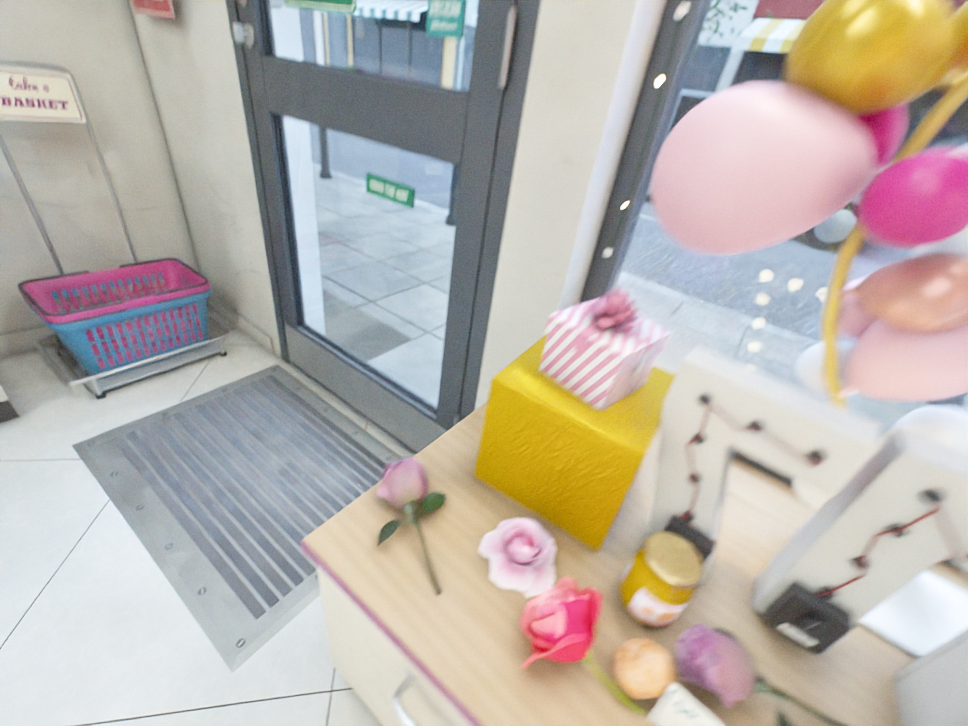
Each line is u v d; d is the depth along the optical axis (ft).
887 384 1.628
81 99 4.136
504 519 2.060
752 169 1.397
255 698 2.543
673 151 1.562
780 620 1.723
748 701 1.561
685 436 1.730
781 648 1.737
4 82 3.727
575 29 2.017
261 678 2.624
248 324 5.506
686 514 1.838
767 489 2.494
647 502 2.278
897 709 1.619
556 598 1.566
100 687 2.498
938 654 1.565
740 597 1.895
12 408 3.965
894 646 1.820
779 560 1.816
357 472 4.023
